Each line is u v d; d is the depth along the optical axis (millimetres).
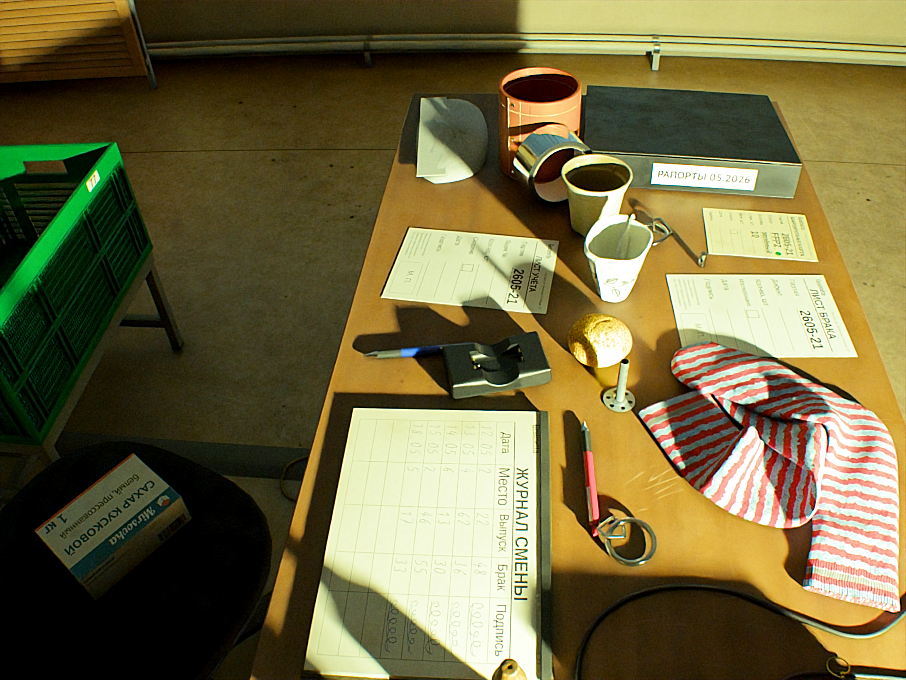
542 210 1140
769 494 765
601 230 977
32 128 3035
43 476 1198
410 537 757
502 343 929
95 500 1085
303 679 668
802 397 836
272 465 1766
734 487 765
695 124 1218
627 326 961
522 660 662
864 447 795
